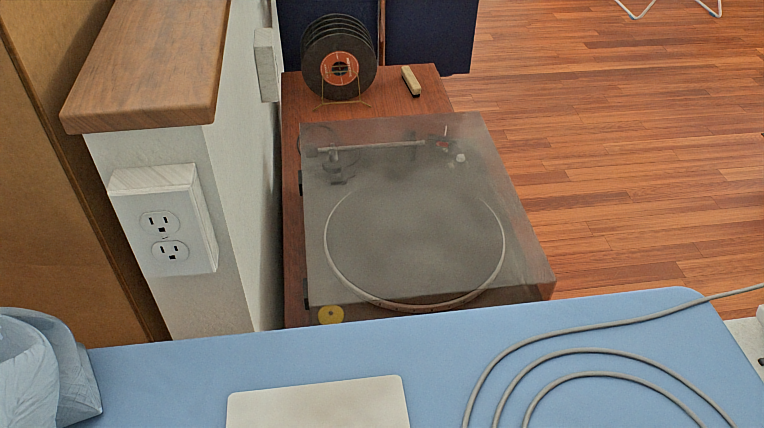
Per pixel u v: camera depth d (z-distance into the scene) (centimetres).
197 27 56.1
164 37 54.5
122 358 54.0
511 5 318.4
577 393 51.8
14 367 38.5
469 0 152.1
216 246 57.0
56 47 50.9
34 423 36.9
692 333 56.6
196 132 48.3
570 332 56.3
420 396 51.5
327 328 56.8
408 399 51.3
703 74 266.3
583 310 58.6
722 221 193.8
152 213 49.3
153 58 51.5
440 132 128.0
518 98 248.4
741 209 198.3
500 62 271.2
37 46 47.2
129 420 49.5
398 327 57.0
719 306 167.4
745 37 295.4
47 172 52.0
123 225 50.0
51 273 61.3
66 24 53.4
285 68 159.4
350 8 148.0
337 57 127.1
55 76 50.3
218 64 52.1
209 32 55.3
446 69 166.5
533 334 56.5
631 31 297.5
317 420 49.4
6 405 36.3
